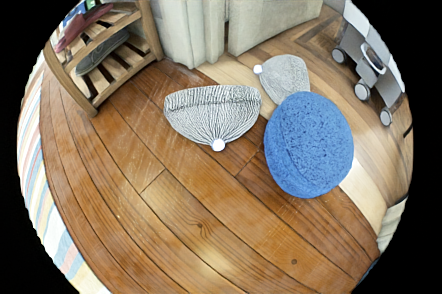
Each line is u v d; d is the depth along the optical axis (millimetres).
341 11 885
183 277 328
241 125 437
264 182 409
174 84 516
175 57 531
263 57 558
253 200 395
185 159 432
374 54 303
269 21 497
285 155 314
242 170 420
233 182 411
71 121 488
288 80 478
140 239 361
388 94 360
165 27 419
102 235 358
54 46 947
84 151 444
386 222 291
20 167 407
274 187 404
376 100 511
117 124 473
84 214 378
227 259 346
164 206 392
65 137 465
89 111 455
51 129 483
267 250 350
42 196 370
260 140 447
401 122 477
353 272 275
